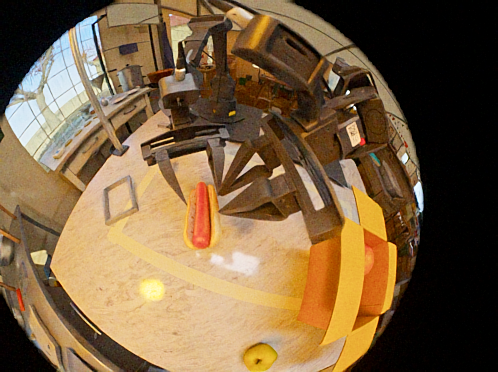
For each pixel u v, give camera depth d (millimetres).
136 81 892
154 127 531
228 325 211
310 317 161
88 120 611
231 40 2490
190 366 157
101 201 355
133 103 766
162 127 522
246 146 126
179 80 106
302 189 75
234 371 145
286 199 89
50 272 563
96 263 267
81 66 122
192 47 158
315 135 67
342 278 93
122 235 306
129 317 212
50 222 793
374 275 112
